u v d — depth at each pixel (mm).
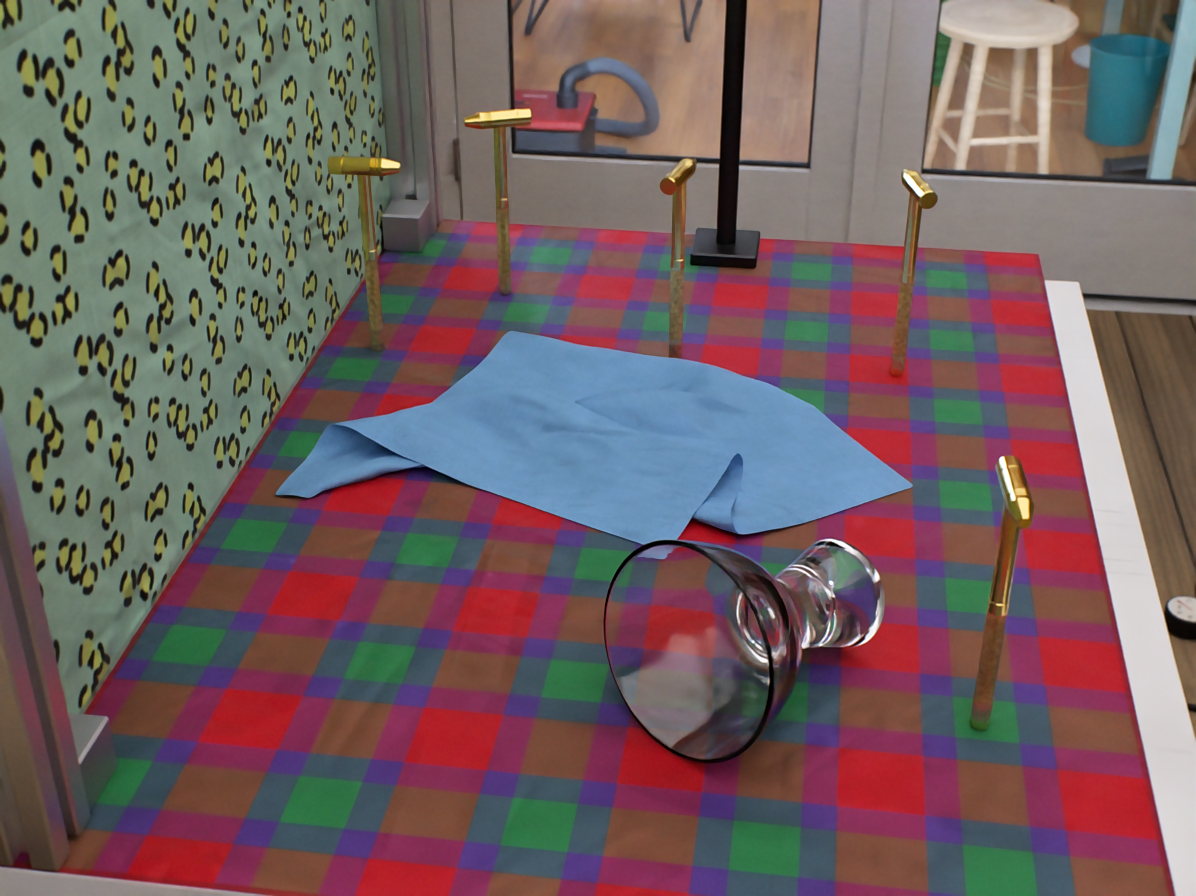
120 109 910
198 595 1018
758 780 874
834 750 894
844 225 3334
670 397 1184
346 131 1339
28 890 827
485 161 3369
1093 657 966
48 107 826
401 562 1049
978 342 1318
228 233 1089
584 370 1262
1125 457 2820
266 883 810
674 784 871
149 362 975
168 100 975
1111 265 3300
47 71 823
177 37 981
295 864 821
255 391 1165
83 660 915
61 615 884
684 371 1245
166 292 992
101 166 891
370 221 1244
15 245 803
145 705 927
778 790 867
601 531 1080
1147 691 944
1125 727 912
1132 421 2928
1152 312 3310
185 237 1016
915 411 1220
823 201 3313
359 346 1311
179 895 812
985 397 1239
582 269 1440
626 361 1262
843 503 1108
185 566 1045
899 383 1258
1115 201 3230
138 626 988
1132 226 3252
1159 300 3334
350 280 1382
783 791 866
